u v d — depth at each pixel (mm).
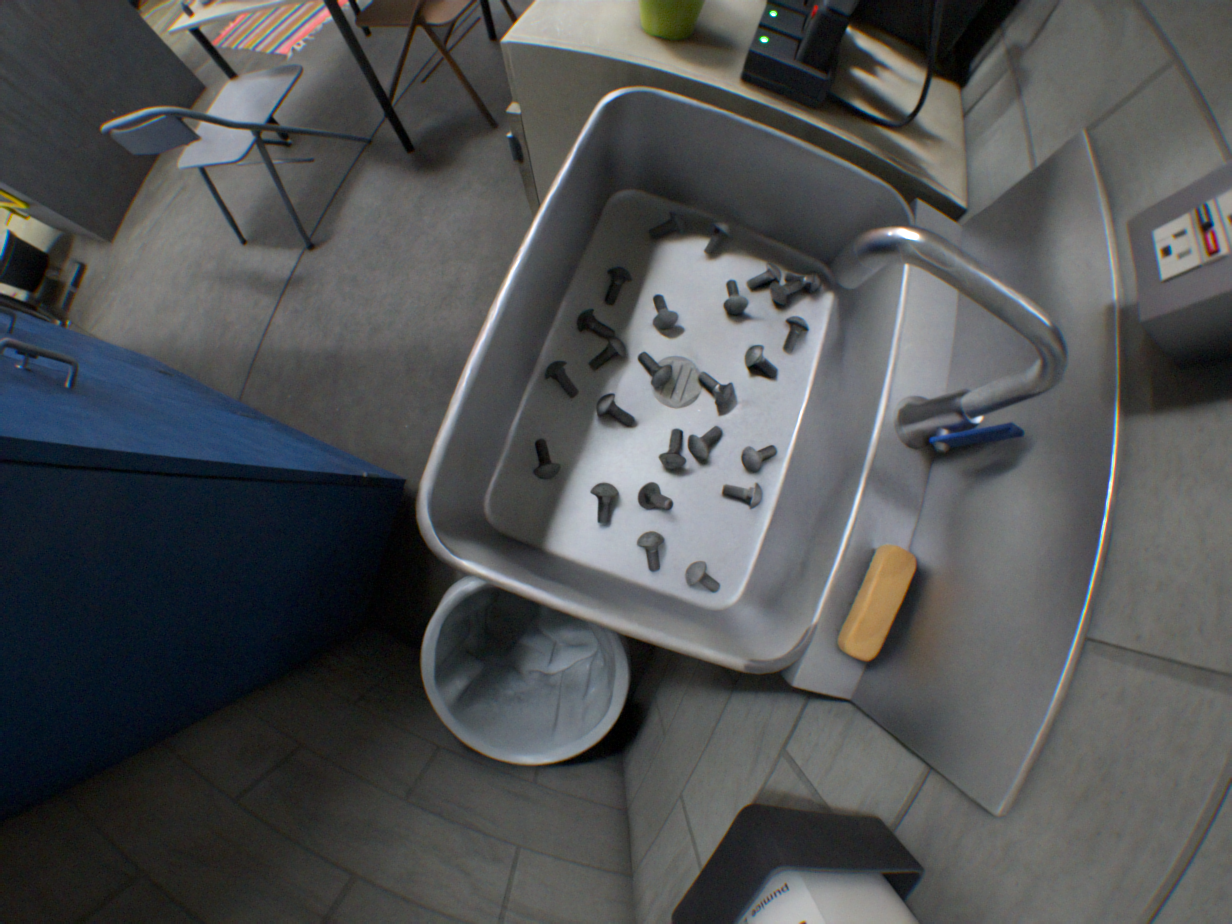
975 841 161
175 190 1361
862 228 458
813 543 412
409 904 412
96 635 318
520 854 596
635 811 768
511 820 679
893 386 369
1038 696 168
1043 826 124
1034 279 258
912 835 211
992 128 331
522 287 398
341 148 1348
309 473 735
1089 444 186
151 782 353
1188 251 87
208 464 482
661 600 501
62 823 189
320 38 1406
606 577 524
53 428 263
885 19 372
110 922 136
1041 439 232
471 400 385
